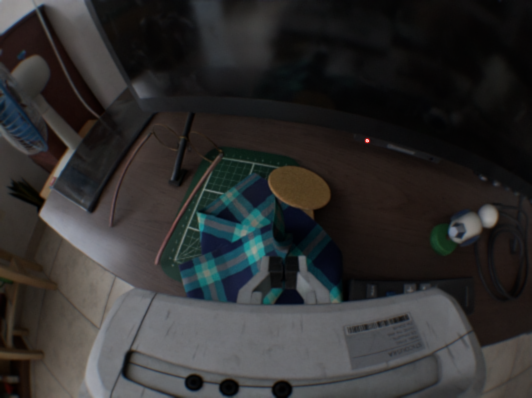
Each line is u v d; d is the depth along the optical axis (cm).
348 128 20.2
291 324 8.1
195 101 22.6
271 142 26.9
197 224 21.9
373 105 16.6
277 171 22.2
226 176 24.6
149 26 13.8
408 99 14.4
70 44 35.2
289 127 28.1
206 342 7.4
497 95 8.6
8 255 50.9
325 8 10.3
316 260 18.0
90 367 5.1
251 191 21.6
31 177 75.1
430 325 6.3
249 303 10.2
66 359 50.8
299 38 13.2
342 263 18.9
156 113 33.3
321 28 11.9
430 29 8.2
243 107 21.9
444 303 7.0
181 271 18.4
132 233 22.3
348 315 8.1
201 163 25.9
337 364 6.0
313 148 25.9
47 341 53.6
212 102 22.2
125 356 6.2
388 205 21.3
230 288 17.1
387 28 9.9
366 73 14.0
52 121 31.8
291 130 27.8
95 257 20.9
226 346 7.2
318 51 13.8
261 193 20.8
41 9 18.2
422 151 18.8
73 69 43.5
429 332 6.0
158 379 5.7
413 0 7.0
